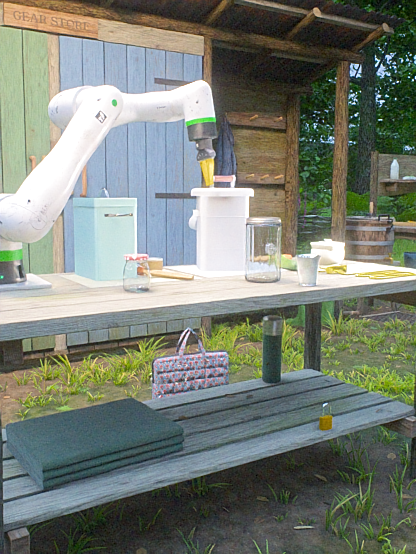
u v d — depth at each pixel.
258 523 1.804
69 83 3.277
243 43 3.920
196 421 1.939
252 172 4.868
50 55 3.229
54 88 3.259
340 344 3.897
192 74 3.673
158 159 3.614
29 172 3.214
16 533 1.335
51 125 3.273
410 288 1.877
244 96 4.752
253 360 3.590
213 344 3.711
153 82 3.541
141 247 3.618
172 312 1.424
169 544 1.695
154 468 1.604
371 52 16.119
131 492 1.496
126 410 1.840
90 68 3.329
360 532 1.760
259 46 3.991
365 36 4.271
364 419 1.963
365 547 1.685
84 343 3.489
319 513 1.864
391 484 1.974
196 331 3.927
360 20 4.150
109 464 1.582
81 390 3.027
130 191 3.539
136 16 3.477
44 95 3.211
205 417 1.975
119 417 1.782
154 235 3.656
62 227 3.368
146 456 1.644
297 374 2.453
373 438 2.444
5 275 1.654
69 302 1.445
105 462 1.573
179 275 1.828
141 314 1.380
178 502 1.926
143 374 3.277
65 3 3.255
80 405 2.812
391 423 2.089
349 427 1.897
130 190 3.538
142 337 3.754
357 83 16.297
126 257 1.587
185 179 3.728
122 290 1.631
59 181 1.555
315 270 1.705
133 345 3.745
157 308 1.401
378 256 4.884
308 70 4.856
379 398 2.164
